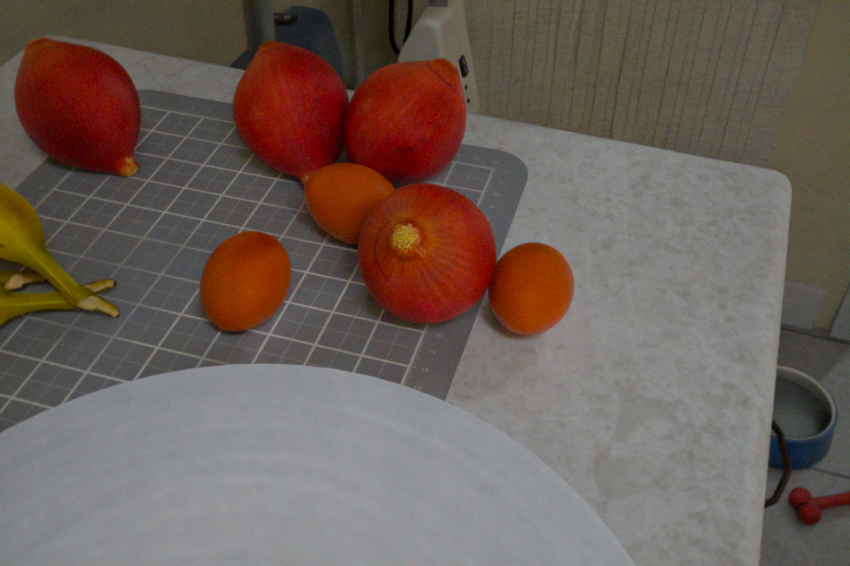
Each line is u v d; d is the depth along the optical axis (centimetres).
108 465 14.4
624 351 48.4
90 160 56.9
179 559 13.3
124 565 13.2
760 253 54.3
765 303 51.3
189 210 56.5
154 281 51.8
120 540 13.5
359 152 55.1
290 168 56.6
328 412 15.3
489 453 14.8
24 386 46.1
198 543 13.5
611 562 13.5
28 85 55.0
